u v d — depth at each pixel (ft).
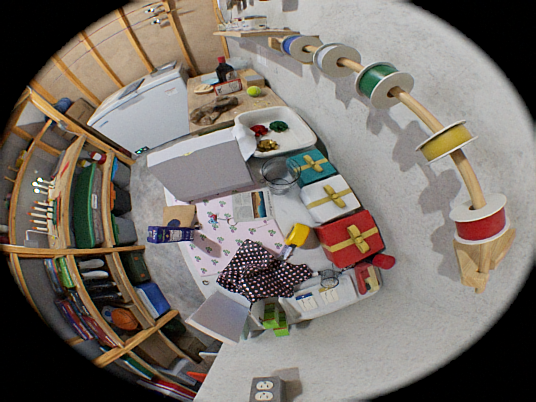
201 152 1.039
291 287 1.138
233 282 1.085
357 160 1.202
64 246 0.964
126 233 3.185
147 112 2.901
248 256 1.297
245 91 1.997
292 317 1.038
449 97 0.222
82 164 2.452
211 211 1.465
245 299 1.177
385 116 0.678
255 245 1.300
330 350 0.491
